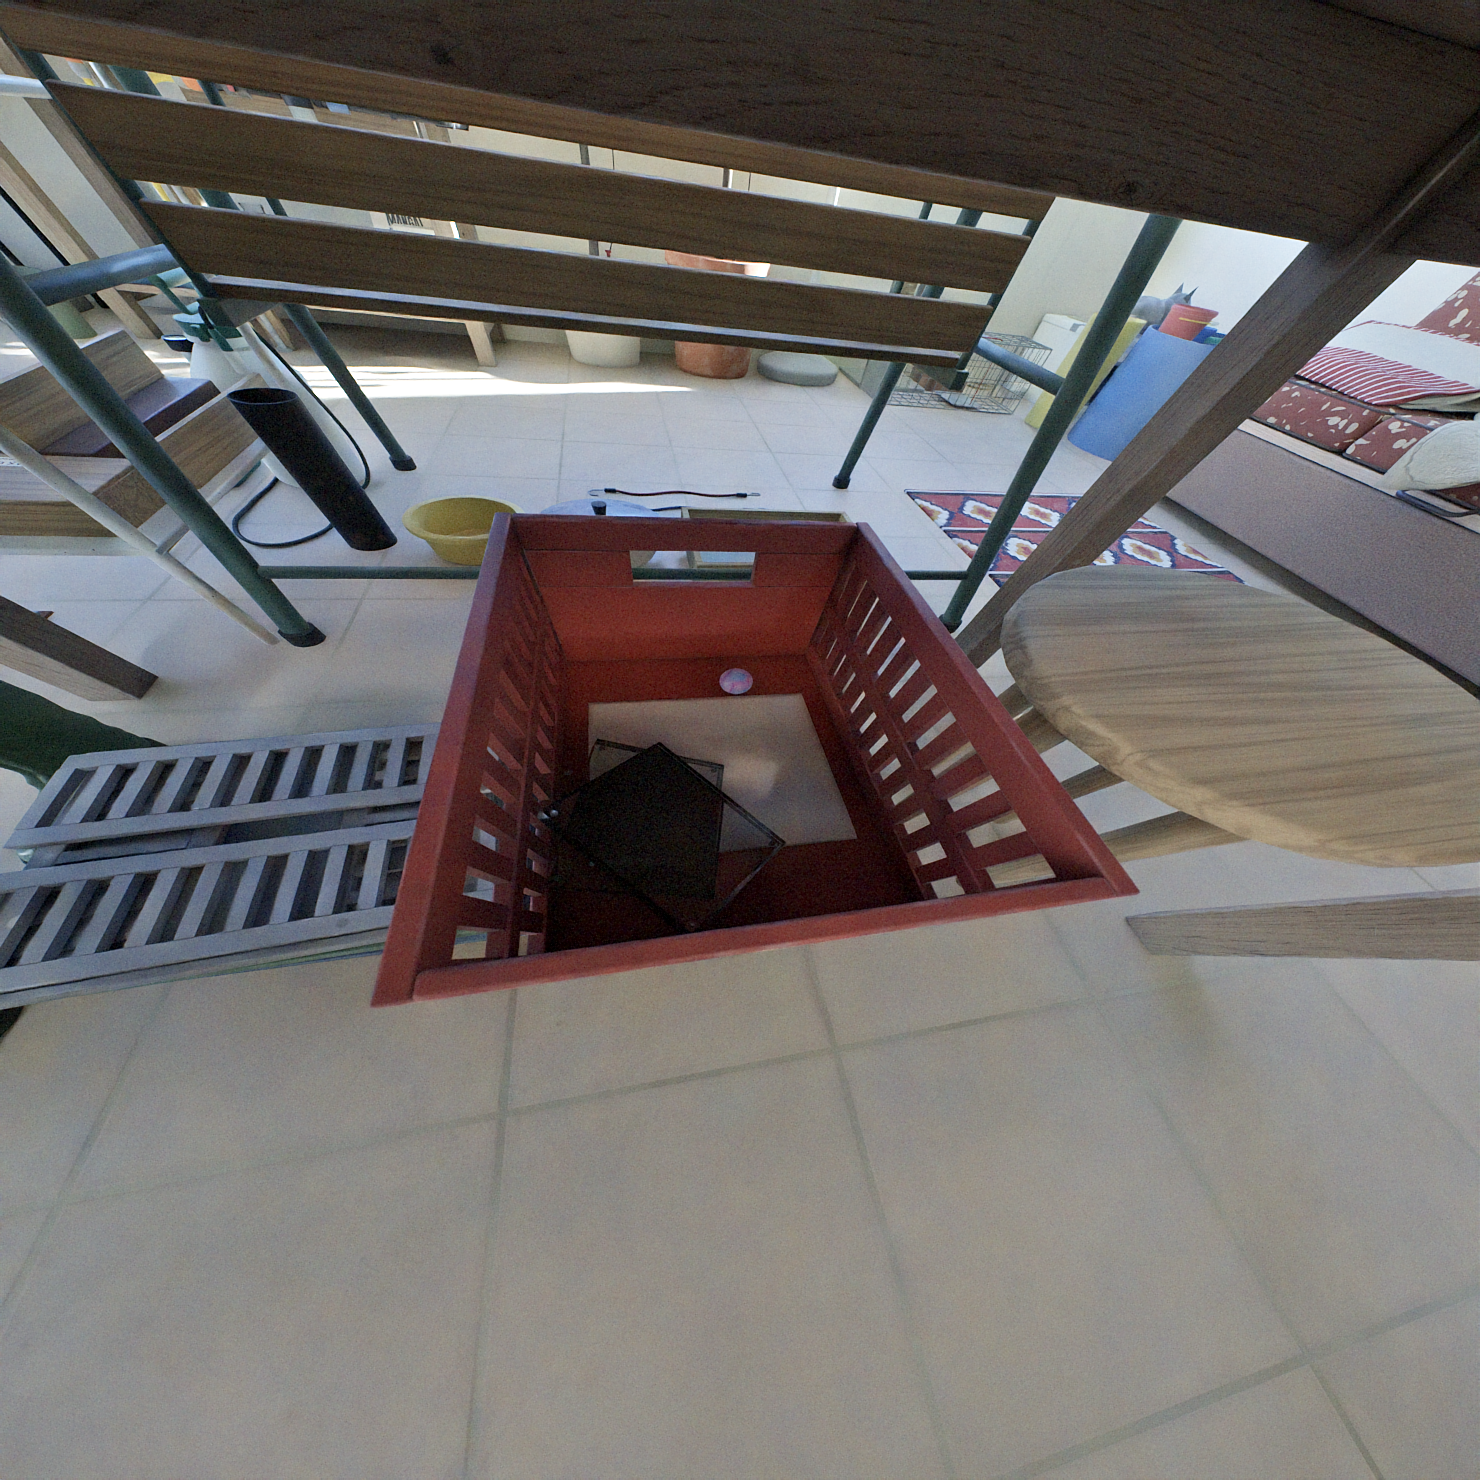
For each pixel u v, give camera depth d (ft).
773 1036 1.593
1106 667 0.924
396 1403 1.062
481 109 1.464
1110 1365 1.210
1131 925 1.978
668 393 5.834
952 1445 1.106
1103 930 1.962
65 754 1.659
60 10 0.709
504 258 1.811
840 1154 1.417
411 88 1.412
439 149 1.532
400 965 0.498
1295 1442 1.163
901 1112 1.498
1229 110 0.958
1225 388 1.474
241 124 1.441
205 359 2.774
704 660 1.734
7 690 1.514
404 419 4.488
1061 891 0.636
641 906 1.143
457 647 2.613
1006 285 2.090
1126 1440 1.138
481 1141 1.351
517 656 1.052
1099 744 0.827
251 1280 1.150
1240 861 2.259
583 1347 1.139
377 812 1.599
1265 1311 1.302
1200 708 0.873
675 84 0.841
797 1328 1.194
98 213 5.114
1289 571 4.445
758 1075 1.520
